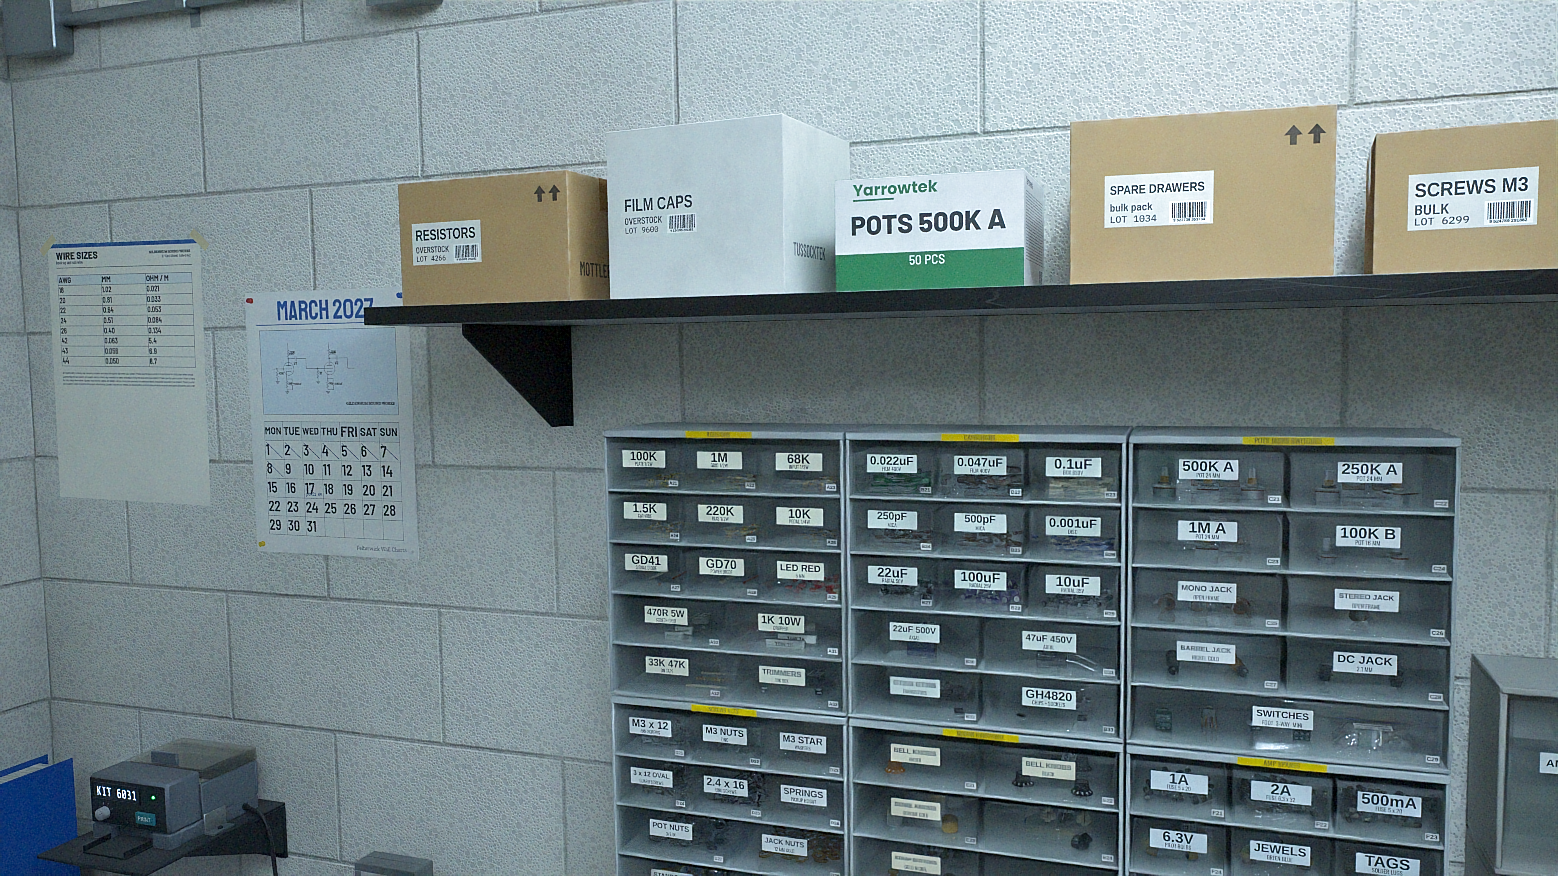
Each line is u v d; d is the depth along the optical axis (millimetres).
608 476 1446
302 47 1726
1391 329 1272
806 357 1500
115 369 1900
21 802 1826
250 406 1809
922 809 1340
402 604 1745
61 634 1989
